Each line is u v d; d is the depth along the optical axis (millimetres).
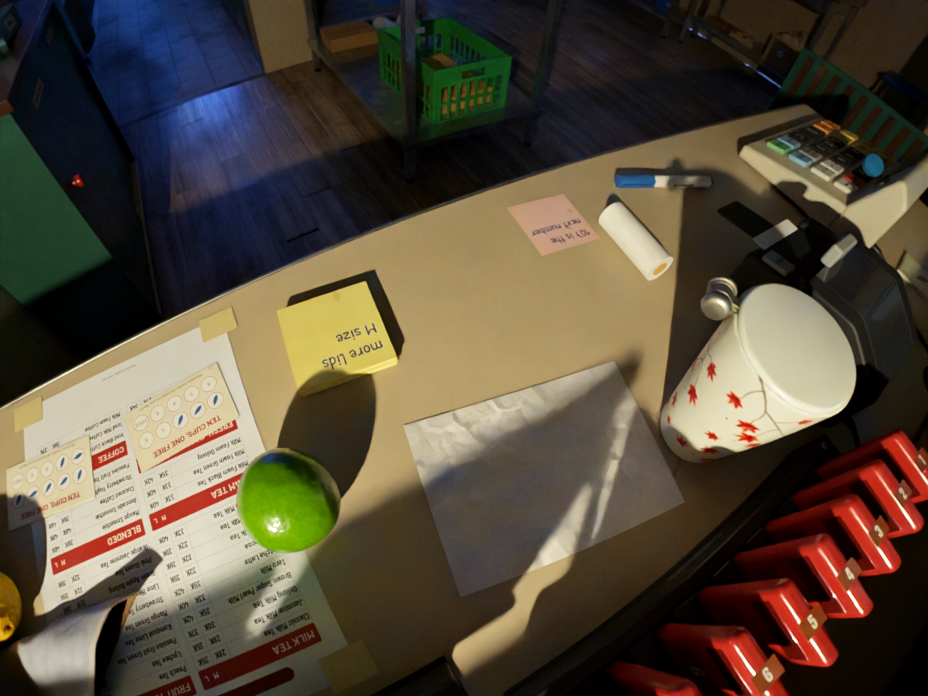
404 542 286
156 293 1354
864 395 289
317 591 265
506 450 321
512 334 371
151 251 1565
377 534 287
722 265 431
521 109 1801
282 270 390
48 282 957
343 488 301
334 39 1963
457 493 304
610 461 321
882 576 278
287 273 389
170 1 3048
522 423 332
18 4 950
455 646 255
